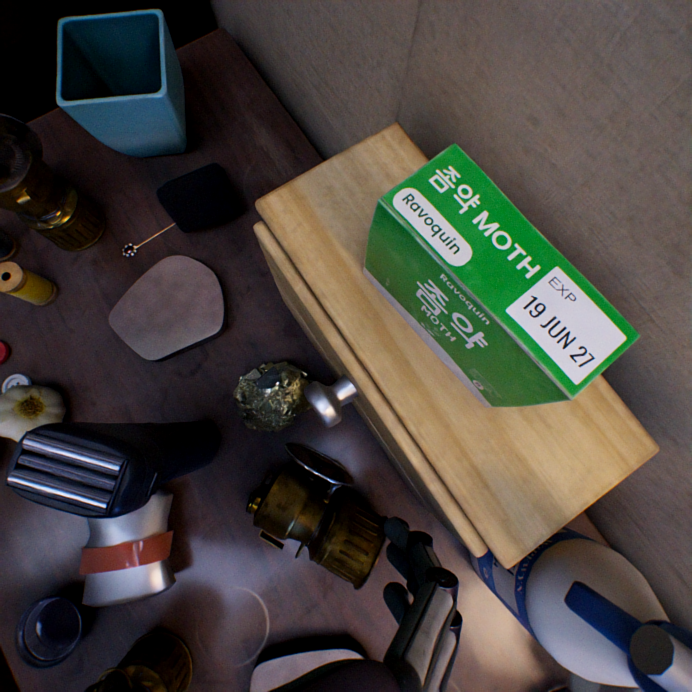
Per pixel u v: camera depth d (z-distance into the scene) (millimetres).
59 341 345
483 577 285
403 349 197
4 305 351
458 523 186
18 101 413
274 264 225
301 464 270
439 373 194
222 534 315
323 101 338
